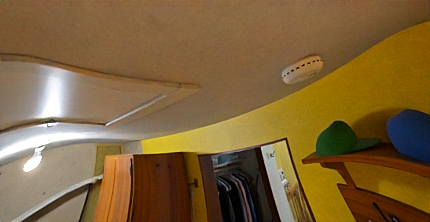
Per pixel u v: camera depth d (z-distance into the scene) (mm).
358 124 722
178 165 1422
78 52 334
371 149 600
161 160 1377
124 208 1147
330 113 832
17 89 433
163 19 301
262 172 1991
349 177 693
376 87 713
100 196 1553
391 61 698
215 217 1187
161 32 325
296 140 912
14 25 248
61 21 262
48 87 454
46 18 251
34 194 1924
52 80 419
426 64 632
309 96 959
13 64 308
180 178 1353
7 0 210
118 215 1185
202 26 332
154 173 1275
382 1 418
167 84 493
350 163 711
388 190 646
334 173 740
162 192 1224
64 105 611
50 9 239
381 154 552
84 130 1210
